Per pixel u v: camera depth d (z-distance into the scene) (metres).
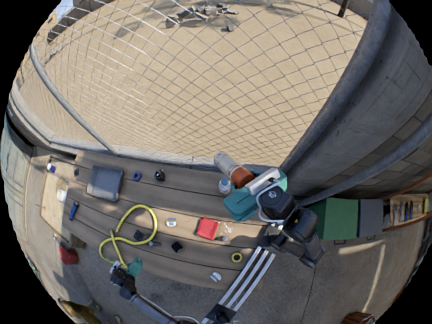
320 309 1.267
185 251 0.911
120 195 1.033
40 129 1.519
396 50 0.239
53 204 1.512
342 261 1.513
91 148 1.704
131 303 1.328
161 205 1.016
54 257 1.370
